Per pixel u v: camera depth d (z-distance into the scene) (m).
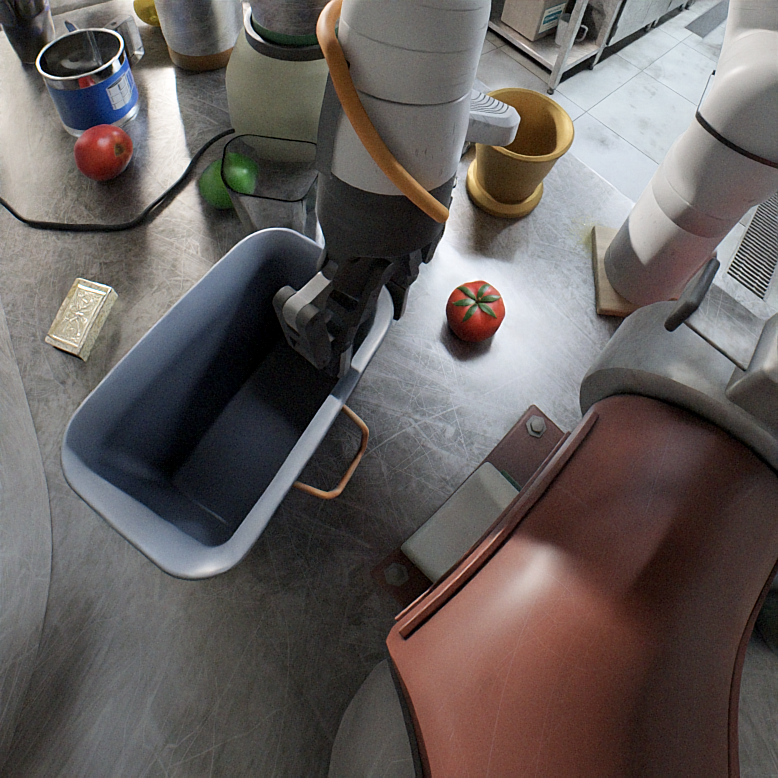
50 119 0.467
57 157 0.432
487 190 0.540
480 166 0.524
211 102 0.571
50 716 0.161
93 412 0.185
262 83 0.460
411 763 0.082
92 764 0.156
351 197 0.207
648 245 0.429
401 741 0.085
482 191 0.542
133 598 0.183
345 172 0.204
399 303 0.309
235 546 0.161
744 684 0.204
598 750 0.079
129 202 0.425
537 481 0.184
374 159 0.188
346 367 0.259
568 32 1.958
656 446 0.170
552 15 2.204
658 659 0.095
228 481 0.262
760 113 0.316
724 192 0.361
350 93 0.184
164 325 0.243
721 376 0.186
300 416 0.320
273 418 0.313
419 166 0.206
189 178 0.472
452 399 0.366
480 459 0.331
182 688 0.167
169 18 0.550
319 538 0.252
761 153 0.330
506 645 0.099
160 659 0.171
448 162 0.221
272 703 0.169
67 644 0.170
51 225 0.366
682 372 0.192
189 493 0.243
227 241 0.428
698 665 0.096
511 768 0.077
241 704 0.167
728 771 0.097
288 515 0.259
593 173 0.640
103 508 0.147
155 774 0.156
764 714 0.198
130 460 0.204
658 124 2.161
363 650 0.192
